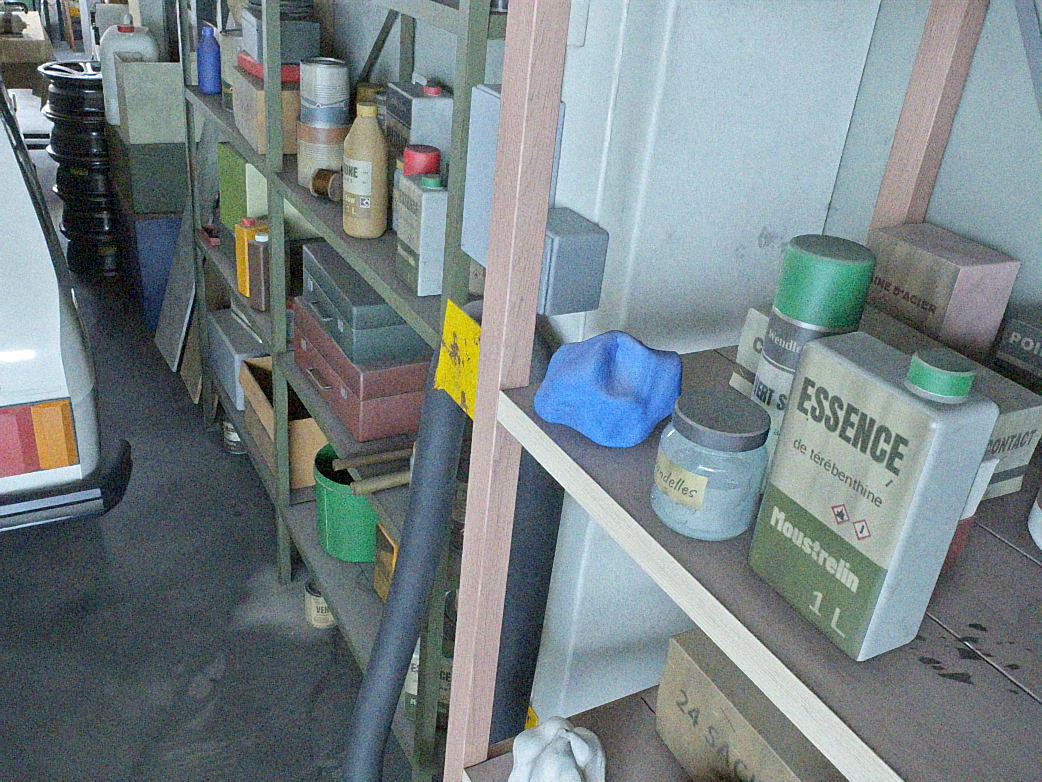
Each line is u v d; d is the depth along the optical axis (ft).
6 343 6.829
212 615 8.466
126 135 12.254
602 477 2.514
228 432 10.684
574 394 2.598
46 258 7.149
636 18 3.296
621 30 3.398
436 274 5.217
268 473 8.942
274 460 8.790
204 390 10.940
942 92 3.238
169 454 10.656
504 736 4.469
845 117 3.729
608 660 4.599
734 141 3.515
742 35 3.317
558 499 3.901
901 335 2.841
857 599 1.922
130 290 14.196
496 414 2.935
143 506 9.772
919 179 3.382
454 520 5.630
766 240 3.826
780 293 2.334
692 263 3.689
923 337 2.844
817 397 1.935
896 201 3.460
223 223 9.455
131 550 9.144
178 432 11.077
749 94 3.449
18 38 17.899
